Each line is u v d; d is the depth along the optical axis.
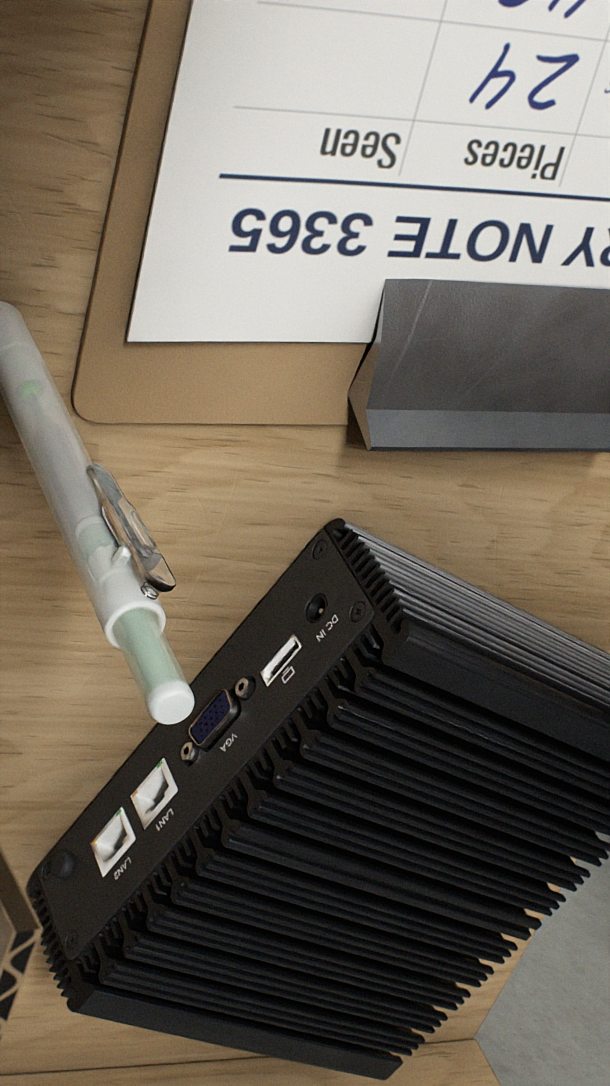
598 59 0.415
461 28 0.397
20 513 0.442
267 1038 0.521
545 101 0.417
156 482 0.451
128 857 0.488
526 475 0.496
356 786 0.468
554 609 0.533
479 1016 0.657
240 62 0.382
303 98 0.393
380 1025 0.542
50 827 0.513
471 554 0.507
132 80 0.382
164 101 0.384
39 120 0.380
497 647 0.470
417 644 0.441
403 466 0.477
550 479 0.500
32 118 0.379
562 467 0.499
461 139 0.415
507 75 0.409
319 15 0.382
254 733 0.468
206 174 0.395
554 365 0.458
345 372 0.447
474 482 0.490
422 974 0.542
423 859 0.496
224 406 0.440
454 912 0.515
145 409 0.432
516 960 0.642
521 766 0.502
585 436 0.467
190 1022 0.503
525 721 0.474
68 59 0.373
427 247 0.430
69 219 0.397
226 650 0.489
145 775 0.496
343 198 0.413
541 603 0.530
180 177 0.393
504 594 0.522
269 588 0.487
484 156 0.420
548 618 0.535
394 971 0.526
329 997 0.519
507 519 0.503
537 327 0.452
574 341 0.457
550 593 0.529
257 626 0.483
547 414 0.465
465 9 0.394
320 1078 0.621
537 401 0.462
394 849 0.489
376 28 0.389
